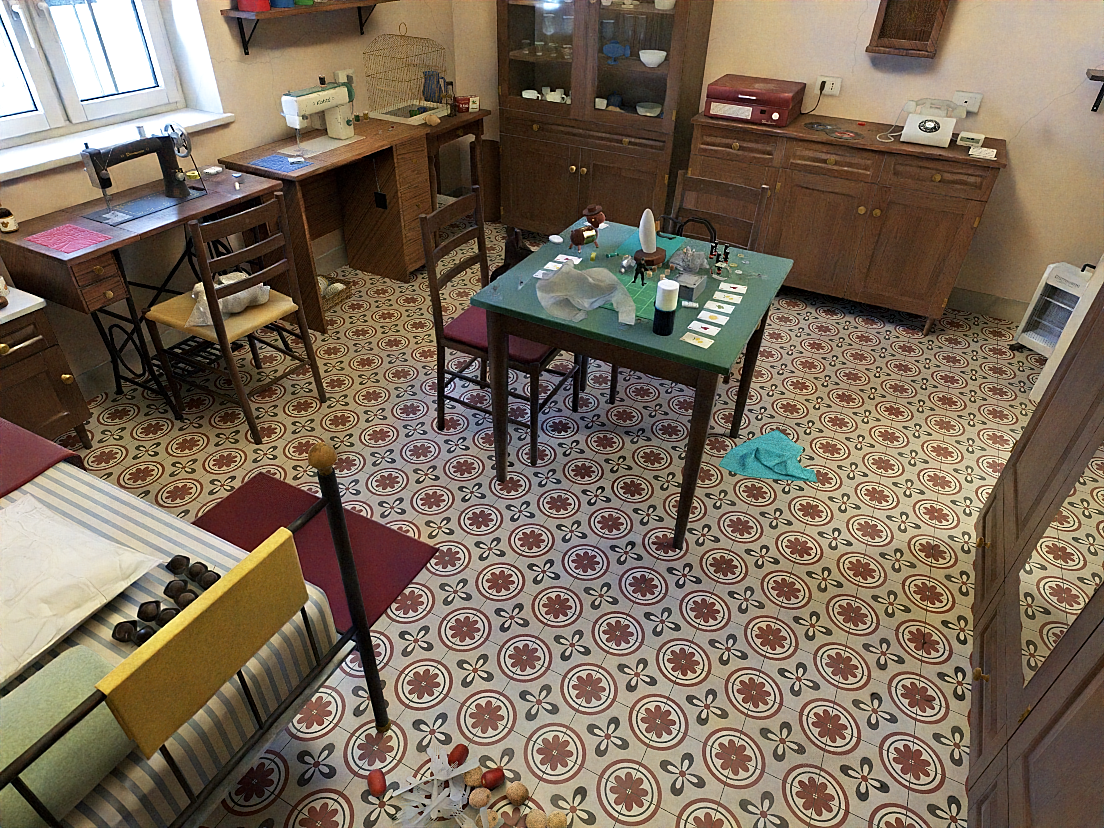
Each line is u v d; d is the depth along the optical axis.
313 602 1.430
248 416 2.589
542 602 2.096
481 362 2.930
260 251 2.393
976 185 3.032
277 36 3.172
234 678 1.284
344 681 1.866
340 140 3.323
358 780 1.657
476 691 1.853
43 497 1.640
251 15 2.830
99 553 1.396
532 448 2.556
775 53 3.525
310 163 3.025
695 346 1.878
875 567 2.245
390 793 1.635
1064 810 1.126
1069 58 3.018
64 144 2.614
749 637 2.015
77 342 2.765
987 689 1.666
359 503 2.420
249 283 2.406
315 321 3.337
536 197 4.115
